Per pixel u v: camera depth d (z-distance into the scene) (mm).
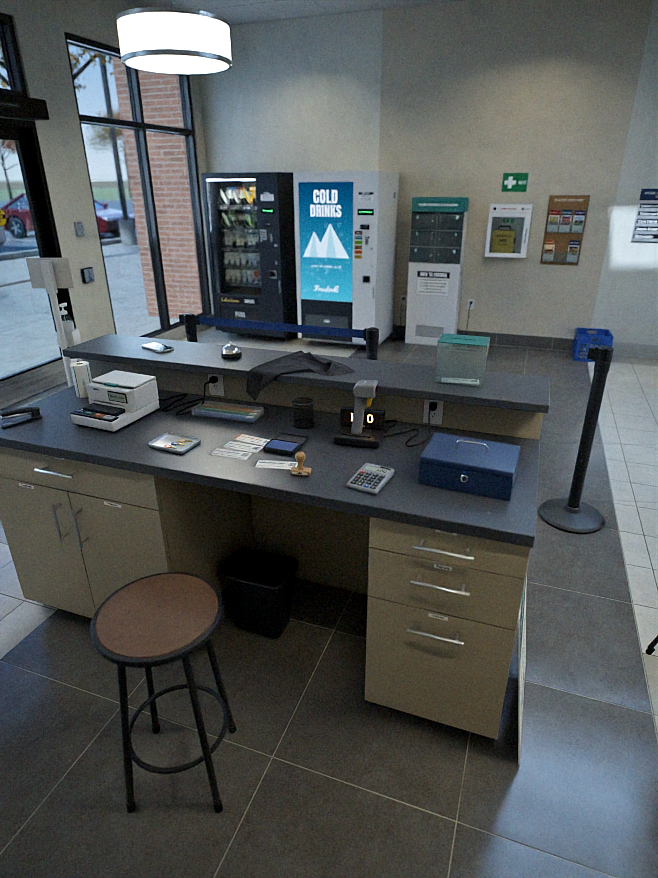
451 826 1654
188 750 1879
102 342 2547
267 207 5862
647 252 5587
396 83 5755
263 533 2646
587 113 5308
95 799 1731
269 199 5820
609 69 5123
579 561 2795
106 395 2117
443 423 2066
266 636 2347
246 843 1614
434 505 1576
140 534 1996
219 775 1799
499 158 5705
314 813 1690
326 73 5942
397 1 5319
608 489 3441
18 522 2217
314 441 1967
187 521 2096
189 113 6413
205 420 2145
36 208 4718
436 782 1774
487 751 1870
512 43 5293
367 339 3129
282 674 2166
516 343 6365
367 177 5403
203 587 1639
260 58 6107
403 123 5879
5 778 1794
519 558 1506
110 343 2531
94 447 1932
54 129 4690
